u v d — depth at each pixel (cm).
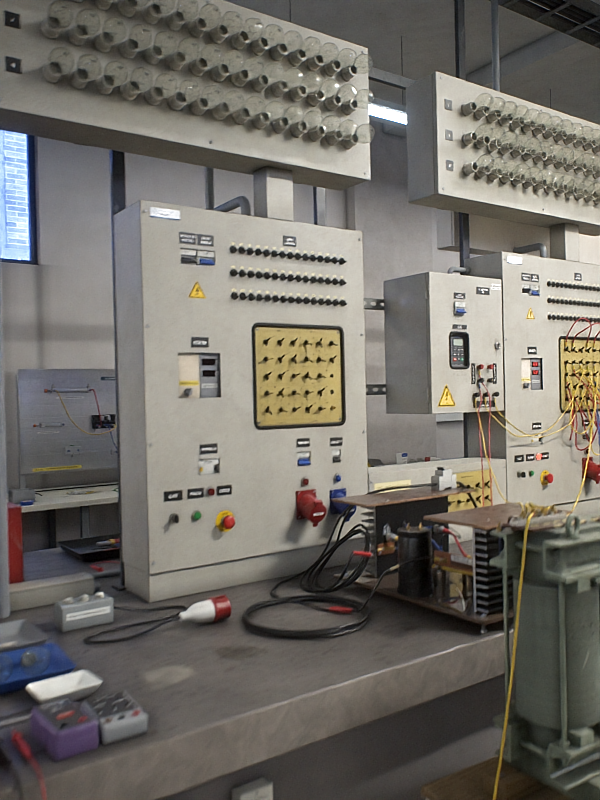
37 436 442.7
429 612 187.7
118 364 217.2
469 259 301.8
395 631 173.4
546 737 141.1
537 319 300.4
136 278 204.4
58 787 111.3
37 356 470.5
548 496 303.8
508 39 493.8
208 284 213.1
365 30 477.0
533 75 518.9
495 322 285.4
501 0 355.4
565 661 133.8
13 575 208.0
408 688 153.1
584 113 630.1
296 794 145.0
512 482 290.7
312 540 234.0
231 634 174.0
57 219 478.4
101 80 186.3
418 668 154.8
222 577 215.8
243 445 219.5
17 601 198.1
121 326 214.5
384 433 624.8
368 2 442.9
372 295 618.1
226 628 178.6
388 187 629.4
